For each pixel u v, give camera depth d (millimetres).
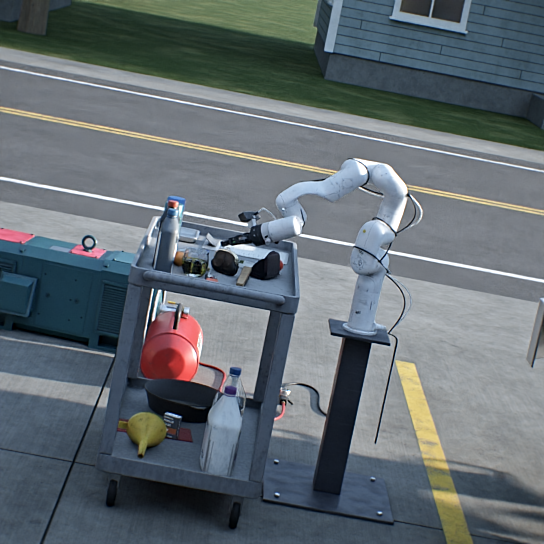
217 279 5400
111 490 5313
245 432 5946
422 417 7192
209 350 7629
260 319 8462
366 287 5742
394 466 6404
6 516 5106
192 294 5166
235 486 5294
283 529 5470
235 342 7876
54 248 7280
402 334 8763
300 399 7098
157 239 5375
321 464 5868
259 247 6116
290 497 5763
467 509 6054
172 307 7362
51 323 7263
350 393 5815
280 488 5838
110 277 7200
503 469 6651
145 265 5398
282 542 5348
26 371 6711
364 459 6418
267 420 5254
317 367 7707
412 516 5856
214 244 5945
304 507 5701
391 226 5694
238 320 8344
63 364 6920
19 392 6409
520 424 7399
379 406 7236
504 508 6151
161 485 5665
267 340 6174
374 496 5953
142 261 5452
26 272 7234
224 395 5430
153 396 5927
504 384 8094
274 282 5532
